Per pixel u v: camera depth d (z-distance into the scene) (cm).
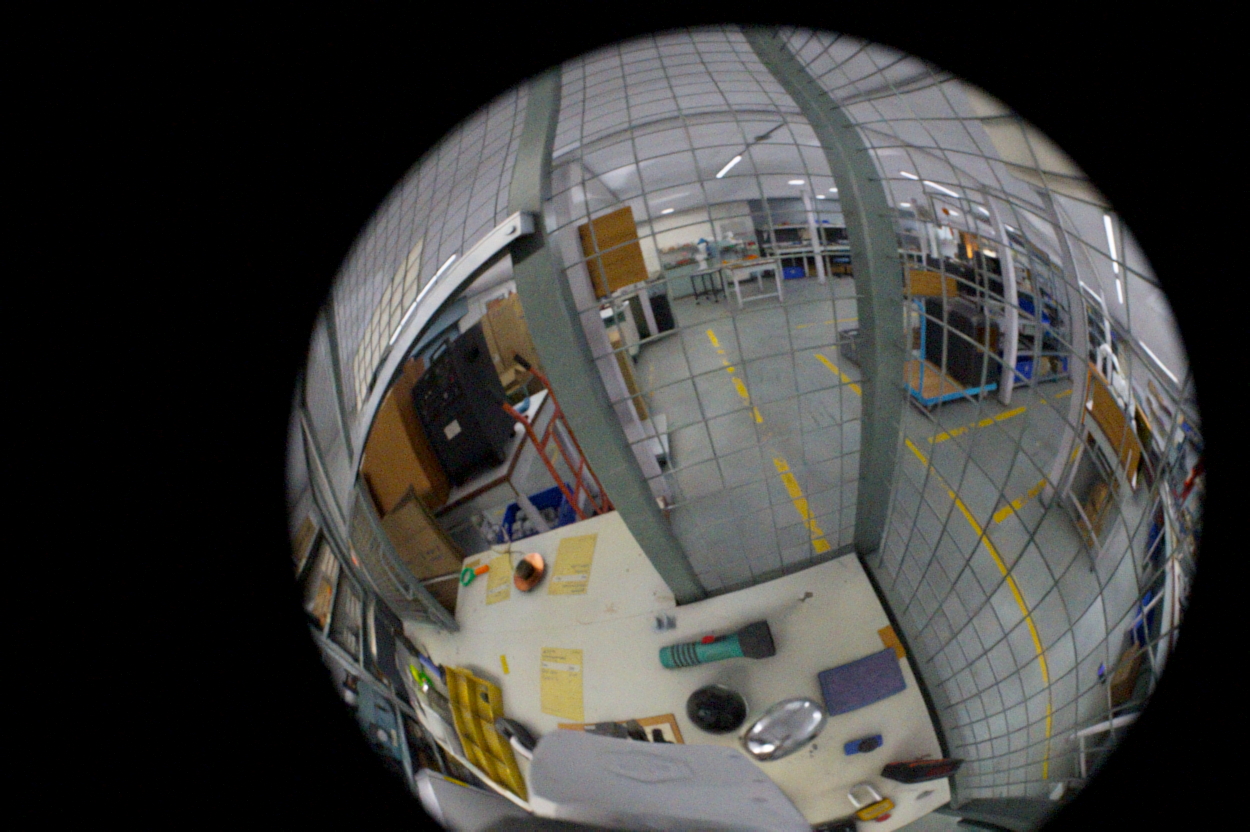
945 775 12.2
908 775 15.4
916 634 42.7
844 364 290.1
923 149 50.3
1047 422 187.2
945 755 24.3
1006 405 212.2
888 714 32.1
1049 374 224.9
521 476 121.2
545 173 9.6
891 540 153.8
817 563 56.5
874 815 16.2
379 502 74.5
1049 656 70.0
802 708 22.1
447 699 26.1
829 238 625.6
